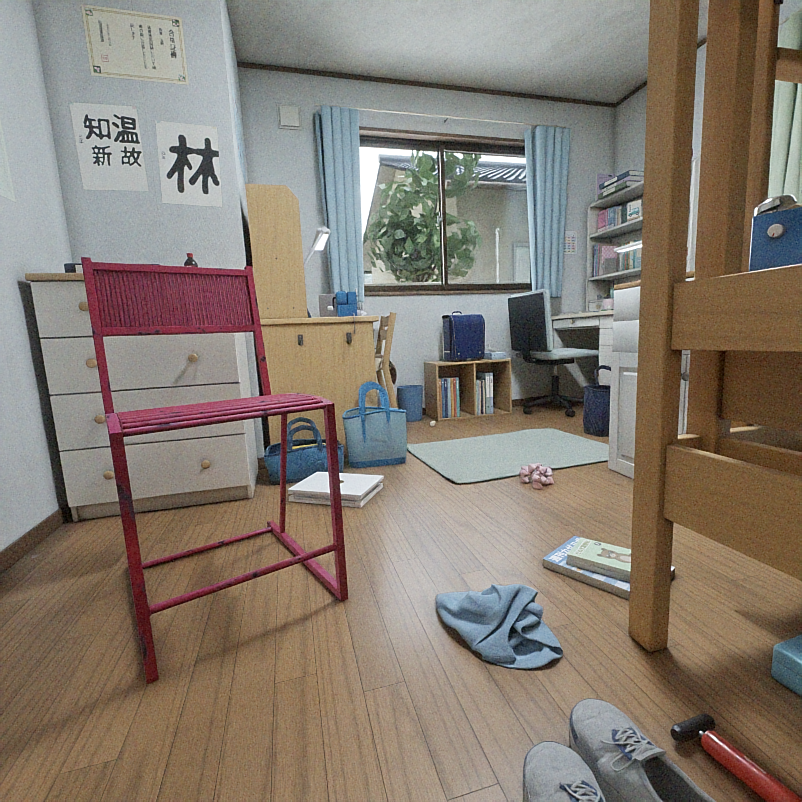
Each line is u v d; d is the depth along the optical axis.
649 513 0.795
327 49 2.703
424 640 0.887
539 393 3.696
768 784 0.554
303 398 1.007
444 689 0.762
